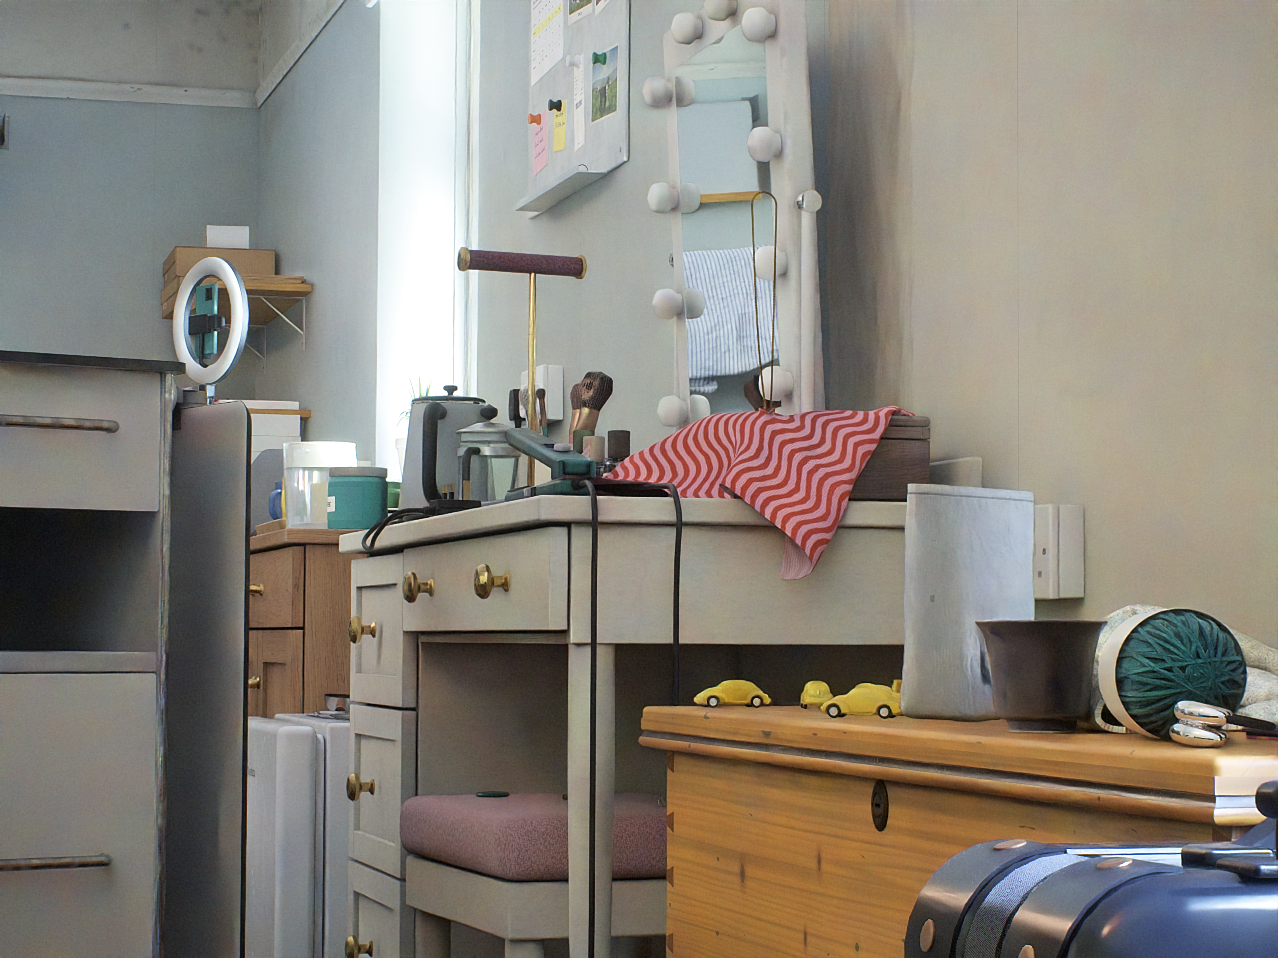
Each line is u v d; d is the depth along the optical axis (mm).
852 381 3182
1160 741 1634
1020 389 2728
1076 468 2601
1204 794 1435
